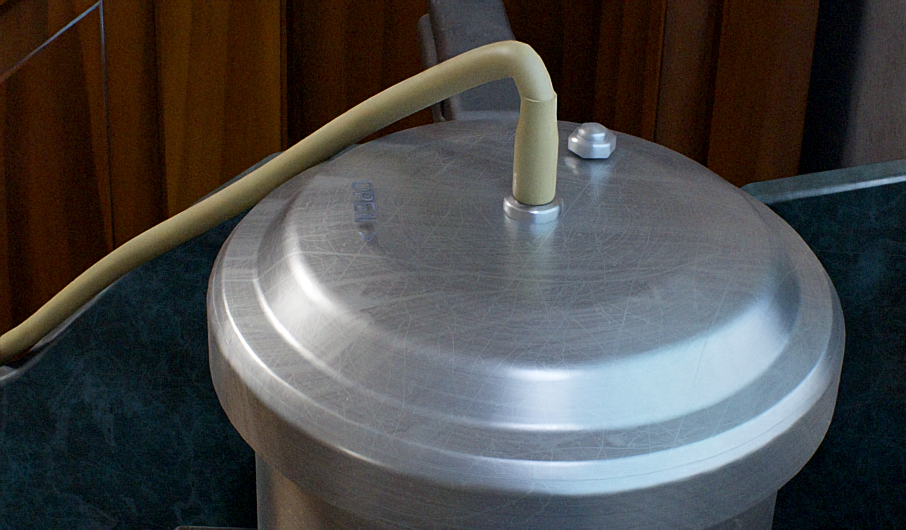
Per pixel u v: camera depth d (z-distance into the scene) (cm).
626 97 121.1
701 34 120.0
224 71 121.2
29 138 124.5
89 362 88.1
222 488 91.4
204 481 91.3
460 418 54.3
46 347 87.9
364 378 55.6
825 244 83.1
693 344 56.0
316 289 58.0
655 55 119.5
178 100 122.4
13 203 127.1
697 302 57.5
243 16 119.2
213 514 92.3
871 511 90.5
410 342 55.4
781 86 120.0
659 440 54.1
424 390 54.8
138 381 88.5
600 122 122.1
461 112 70.0
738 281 59.0
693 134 123.6
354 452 54.3
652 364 55.1
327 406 55.2
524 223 60.9
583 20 118.6
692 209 62.4
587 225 61.0
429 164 64.6
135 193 127.3
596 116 121.9
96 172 125.6
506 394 54.3
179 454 90.5
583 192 63.1
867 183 81.6
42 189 126.4
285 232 61.4
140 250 78.7
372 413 54.7
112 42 121.3
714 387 55.9
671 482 53.7
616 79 120.5
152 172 126.9
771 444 55.6
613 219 61.5
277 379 56.5
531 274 58.0
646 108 121.4
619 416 54.4
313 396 55.6
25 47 121.6
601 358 54.8
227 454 90.4
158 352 87.6
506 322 55.8
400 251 59.0
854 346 85.7
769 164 122.8
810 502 90.3
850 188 81.7
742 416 55.4
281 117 122.8
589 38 119.2
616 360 54.9
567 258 59.0
